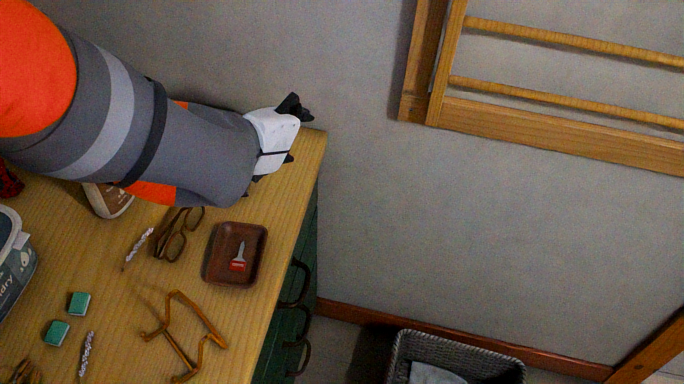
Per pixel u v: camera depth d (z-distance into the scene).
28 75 0.447
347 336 1.978
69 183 1.170
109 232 1.116
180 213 1.115
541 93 1.012
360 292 1.839
